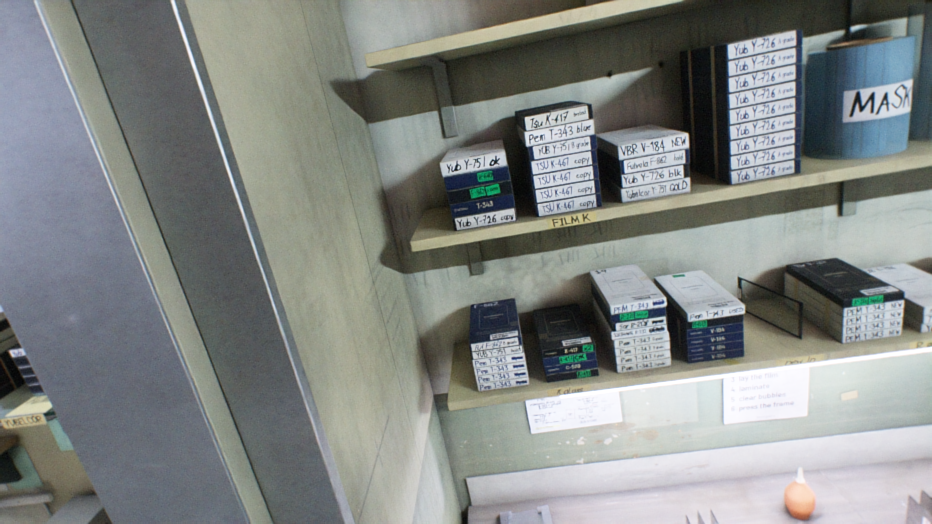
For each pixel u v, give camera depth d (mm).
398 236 1043
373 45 928
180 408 353
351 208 777
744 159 758
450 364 1132
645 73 918
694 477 1185
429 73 938
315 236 615
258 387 376
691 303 876
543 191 791
